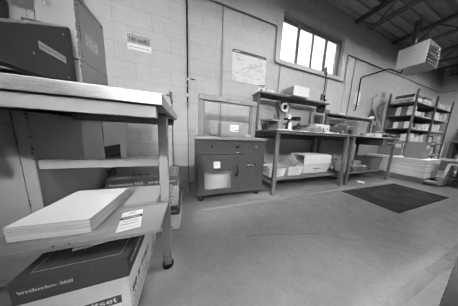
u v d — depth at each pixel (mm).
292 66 2391
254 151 1647
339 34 2641
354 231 1138
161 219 559
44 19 640
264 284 699
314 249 935
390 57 3316
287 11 2192
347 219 1307
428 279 755
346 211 1453
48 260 462
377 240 1044
